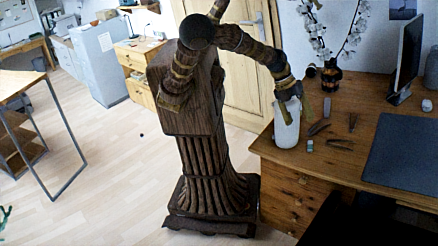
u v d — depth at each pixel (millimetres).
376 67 900
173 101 739
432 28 608
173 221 1088
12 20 4895
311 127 807
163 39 2406
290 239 771
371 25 902
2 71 2129
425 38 645
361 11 742
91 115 2810
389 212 499
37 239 1152
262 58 626
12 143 2070
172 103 749
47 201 1538
